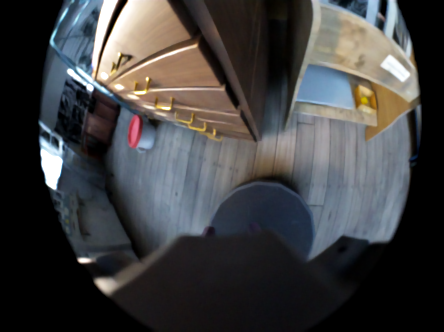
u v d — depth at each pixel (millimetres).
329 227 442
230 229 485
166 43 151
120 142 1627
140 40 146
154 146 1184
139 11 95
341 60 221
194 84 253
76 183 625
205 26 138
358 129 536
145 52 175
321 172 599
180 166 984
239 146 860
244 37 263
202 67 192
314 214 528
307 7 159
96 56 164
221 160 875
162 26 122
